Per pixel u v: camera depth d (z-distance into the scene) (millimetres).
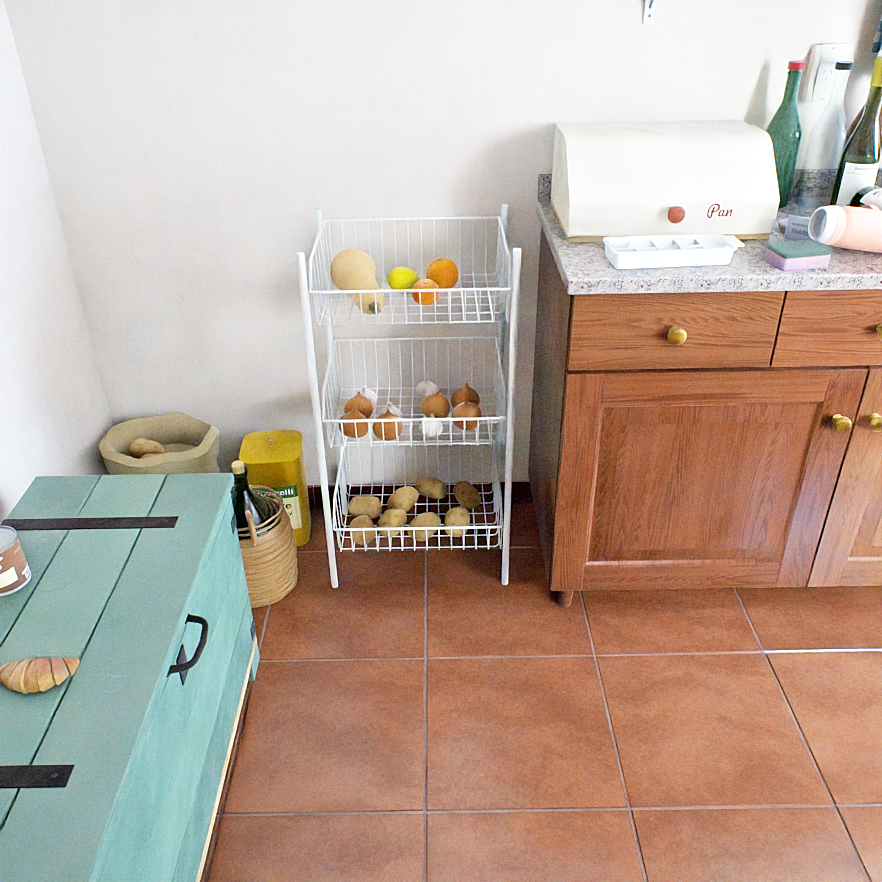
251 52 1740
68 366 1955
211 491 1566
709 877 1429
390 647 1895
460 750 1657
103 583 1351
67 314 1954
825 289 1493
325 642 1912
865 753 1635
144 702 1142
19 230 1734
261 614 1993
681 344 1570
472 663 1851
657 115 1811
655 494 1755
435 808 1549
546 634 1923
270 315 2053
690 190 1606
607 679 1806
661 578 1877
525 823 1520
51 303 1873
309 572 2120
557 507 1771
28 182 1777
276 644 1910
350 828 1518
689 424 1665
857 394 1629
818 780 1586
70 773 1046
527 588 2056
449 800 1563
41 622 1278
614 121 1817
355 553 2180
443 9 1700
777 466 1720
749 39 1733
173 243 1956
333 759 1644
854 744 1653
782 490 1755
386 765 1630
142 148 1841
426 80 1771
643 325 1549
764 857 1458
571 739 1675
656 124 1758
